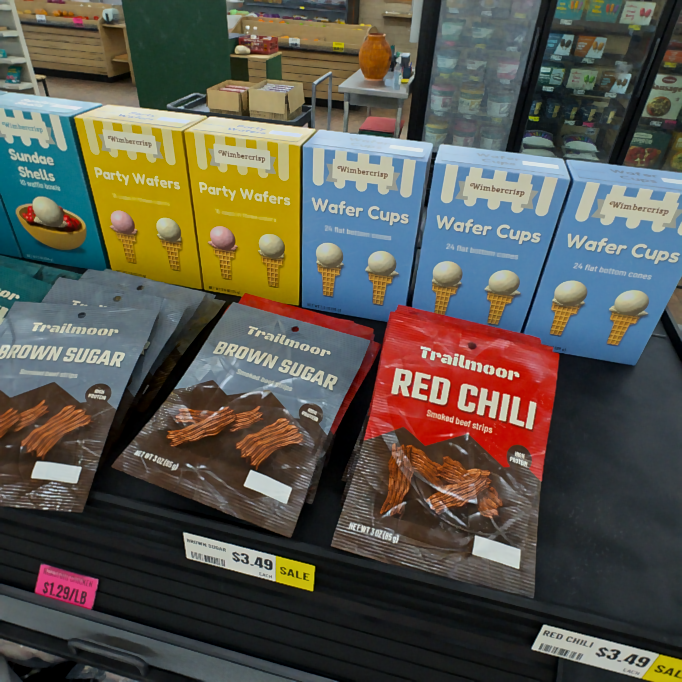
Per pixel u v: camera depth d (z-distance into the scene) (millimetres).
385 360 446
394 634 685
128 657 703
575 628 351
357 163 533
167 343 523
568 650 361
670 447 497
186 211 615
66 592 748
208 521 393
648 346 630
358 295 627
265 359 475
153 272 681
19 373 465
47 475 408
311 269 621
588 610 366
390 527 381
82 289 545
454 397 426
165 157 580
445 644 674
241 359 473
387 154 527
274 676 735
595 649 354
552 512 430
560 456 480
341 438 484
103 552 752
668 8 3328
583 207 507
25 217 677
